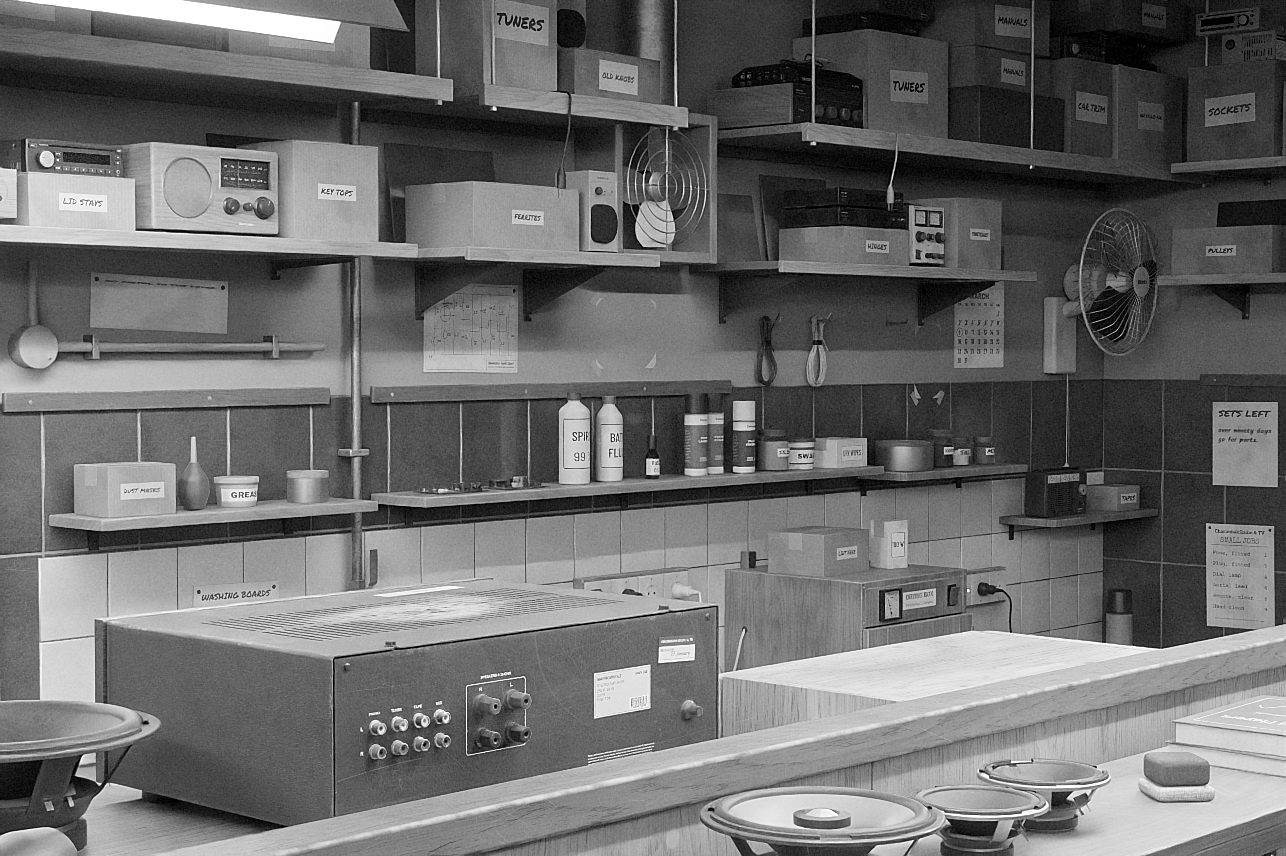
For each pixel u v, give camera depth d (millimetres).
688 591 4986
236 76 3671
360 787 1460
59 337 3856
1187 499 6276
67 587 3879
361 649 1469
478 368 4596
